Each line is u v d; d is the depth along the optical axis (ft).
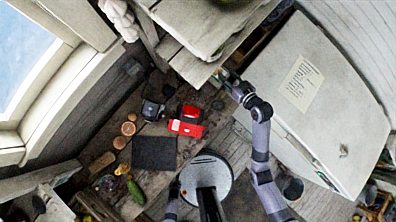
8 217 1.346
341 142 2.685
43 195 1.659
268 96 2.729
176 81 2.919
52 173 2.019
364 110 2.755
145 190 2.739
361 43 2.529
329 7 2.580
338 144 2.681
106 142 2.798
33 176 1.690
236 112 4.609
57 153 2.278
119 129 2.824
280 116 2.704
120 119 2.839
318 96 2.752
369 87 3.013
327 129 2.702
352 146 2.683
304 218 5.480
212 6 0.932
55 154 2.241
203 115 2.844
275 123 3.030
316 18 2.990
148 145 2.778
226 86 2.329
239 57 2.682
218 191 4.723
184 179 4.736
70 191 2.694
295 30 2.857
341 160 2.655
